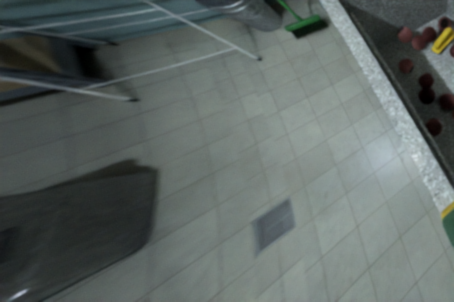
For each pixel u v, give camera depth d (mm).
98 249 955
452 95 646
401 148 1125
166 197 1085
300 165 1106
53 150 1180
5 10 1197
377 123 1183
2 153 1183
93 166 1148
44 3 1204
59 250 912
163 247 1021
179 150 1158
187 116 1222
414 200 1030
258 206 1048
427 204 1023
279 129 1181
